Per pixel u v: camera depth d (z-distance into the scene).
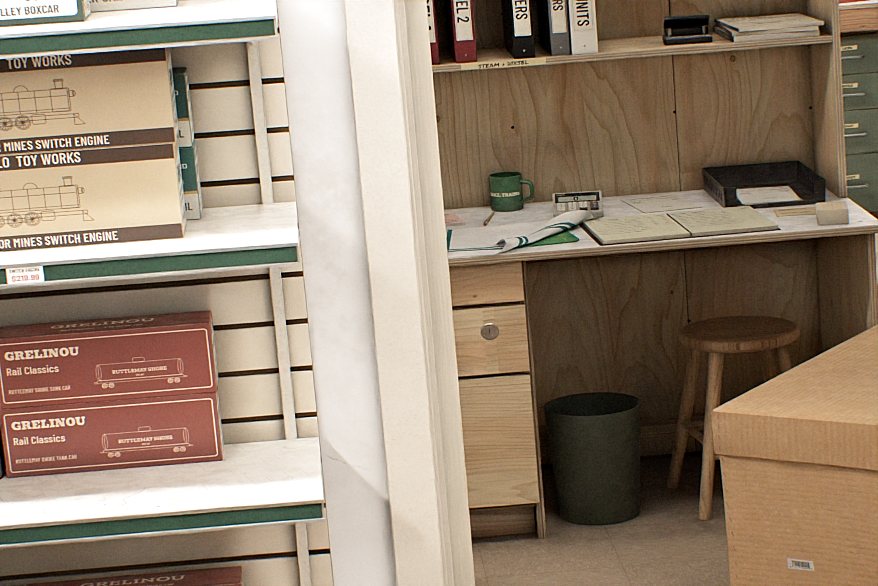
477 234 6.067
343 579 3.828
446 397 3.916
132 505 3.457
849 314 6.207
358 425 3.774
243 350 3.722
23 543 3.407
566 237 5.963
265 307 3.709
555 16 6.103
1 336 3.603
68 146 3.391
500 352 5.915
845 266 6.201
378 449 3.785
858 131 9.537
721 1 6.395
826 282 6.450
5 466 3.686
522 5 6.084
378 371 3.739
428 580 3.818
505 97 6.417
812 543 5.130
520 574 5.797
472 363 5.917
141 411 3.628
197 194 3.558
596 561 5.853
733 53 6.428
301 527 3.778
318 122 3.665
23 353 3.595
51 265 3.322
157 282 3.698
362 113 3.648
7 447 3.628
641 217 6.108
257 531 3.788
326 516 3.789
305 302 3.712
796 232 5.867
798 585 5.172
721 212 6.100
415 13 3.776
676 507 6.227
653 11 6.390
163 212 3.419
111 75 3.373
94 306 3.693
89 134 3.389
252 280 3.701
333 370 3.752
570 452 6.087
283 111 3.645
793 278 6.574
